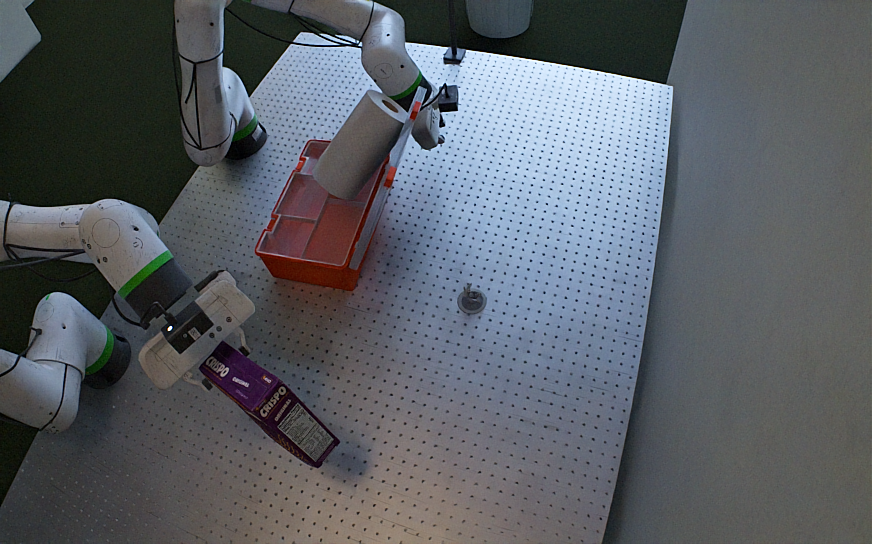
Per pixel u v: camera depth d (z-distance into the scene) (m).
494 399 1.135
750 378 0.569
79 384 1.046
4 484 1.859
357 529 1.013
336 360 1.214
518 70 1.690
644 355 1.336
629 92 1.600
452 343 1.213
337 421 1.137
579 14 3.144
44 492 1.077
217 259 1.393
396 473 1.069
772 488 0.430
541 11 3.184
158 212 2.571
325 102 1.685
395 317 1.259
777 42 0.676
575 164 1.460
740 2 0.934
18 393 0.878
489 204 1.410
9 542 1.010
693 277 0.988
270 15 3.439
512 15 2.909
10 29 2.952
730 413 0.605
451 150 1.523
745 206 0.735
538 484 1.032
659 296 1.320
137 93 3.143
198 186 1.543
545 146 1.503
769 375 0.515
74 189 2.739
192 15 1.007
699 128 1.210
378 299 1.289
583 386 1.132
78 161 2.864
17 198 2.767
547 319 1.223
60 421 0.974
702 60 1.303
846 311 0.380
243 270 1.367
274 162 1.563
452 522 1.008
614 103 1.578
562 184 1.432
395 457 1.087
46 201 2.718
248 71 3.112
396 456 1.088
